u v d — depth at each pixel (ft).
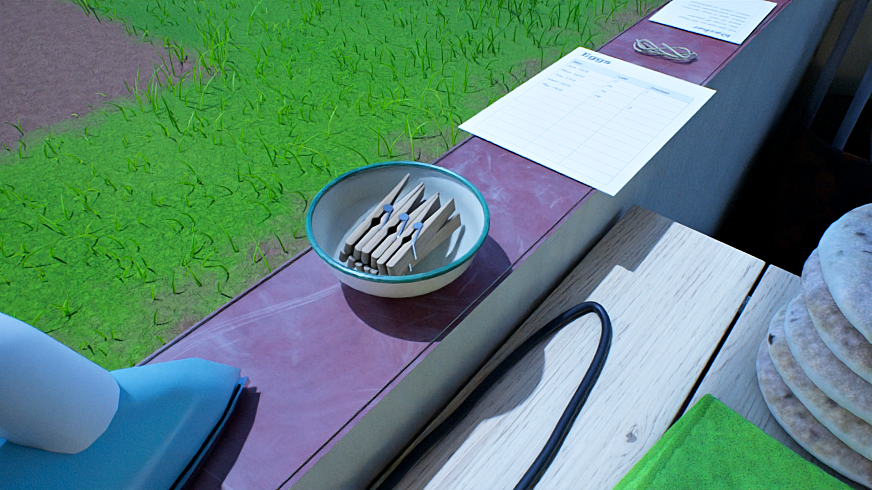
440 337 1.105
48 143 6.402
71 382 0.675
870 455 1.049
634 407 1.252
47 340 0.665
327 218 1.218
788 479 1.104
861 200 3.660
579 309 1.426
